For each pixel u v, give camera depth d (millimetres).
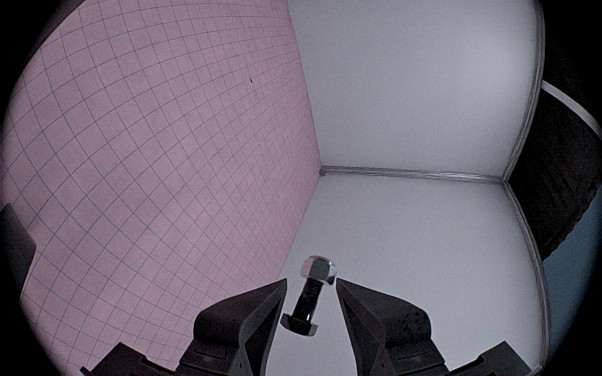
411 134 754
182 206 295
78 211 139
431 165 813
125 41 155
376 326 58
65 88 101
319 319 511
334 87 736
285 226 680
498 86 454
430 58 520
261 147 509
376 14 485
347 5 493
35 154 80
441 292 466
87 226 149
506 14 256
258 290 96
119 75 165
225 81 357
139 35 171
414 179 858
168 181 268
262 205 534
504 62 383
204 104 318
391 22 487
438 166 801
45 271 84
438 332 382
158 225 252
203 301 333
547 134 551
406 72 592
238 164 428
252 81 440
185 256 300
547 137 556
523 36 267
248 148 457
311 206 880
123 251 195
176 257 282
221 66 338
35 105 67
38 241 82
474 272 466
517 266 402
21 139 58
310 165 882
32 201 79
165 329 241
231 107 386
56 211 110
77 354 82
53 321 70
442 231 620
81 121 133
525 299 309
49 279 86
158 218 252
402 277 545
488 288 407
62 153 115
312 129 876
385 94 683
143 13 160
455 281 473
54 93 88
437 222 655
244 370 52
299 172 767
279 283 113
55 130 102
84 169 145
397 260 594
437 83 570
